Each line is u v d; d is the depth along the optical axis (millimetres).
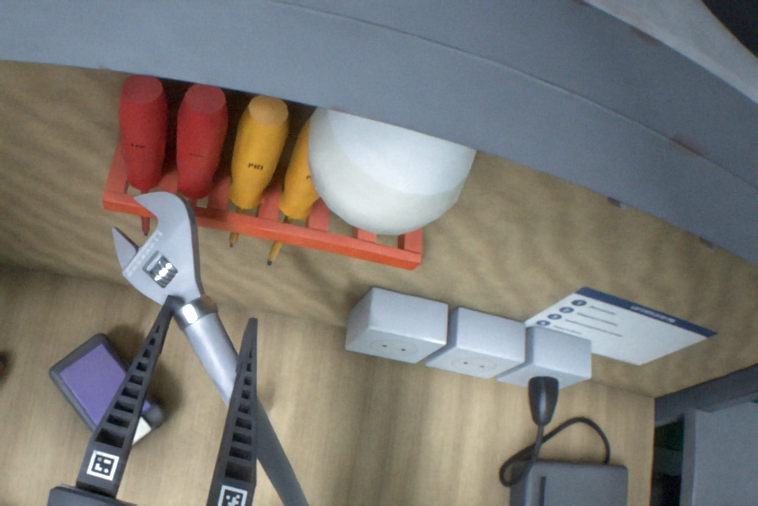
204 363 369
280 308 702
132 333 720
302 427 693
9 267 740
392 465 681
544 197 366
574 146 73
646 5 69
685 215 76
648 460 674
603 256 410
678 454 1004
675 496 756
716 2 68
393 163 175
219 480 304
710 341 480
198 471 682
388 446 687
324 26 68
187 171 380
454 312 588
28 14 75
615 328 526
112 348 669
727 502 595
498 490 671
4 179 522
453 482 675
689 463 625
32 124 429
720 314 422
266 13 68
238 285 661
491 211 405
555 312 533
